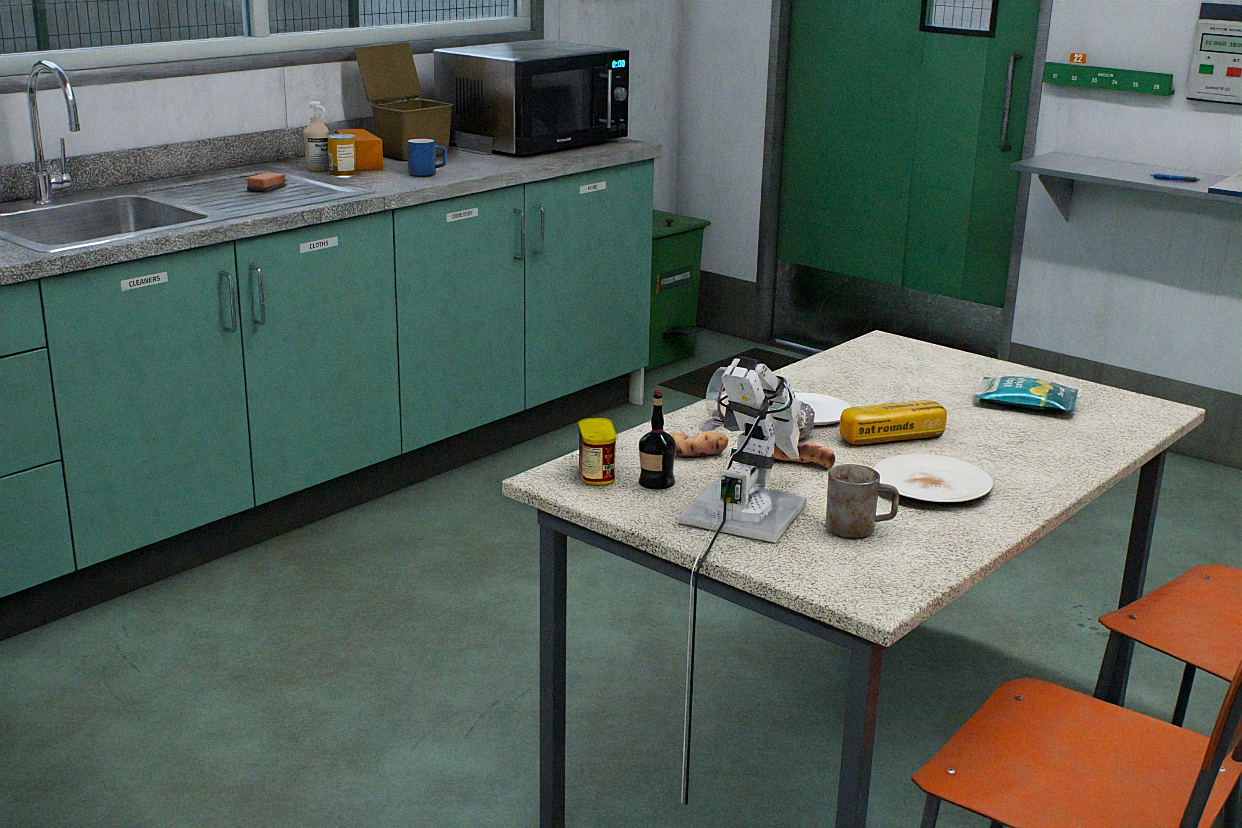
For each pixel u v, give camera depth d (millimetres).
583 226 4377
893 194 5056
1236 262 4270
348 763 2863
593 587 3599
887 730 3014
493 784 2806
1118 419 2705
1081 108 4463
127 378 3290
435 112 4195
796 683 3185
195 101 3903
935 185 4937
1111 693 2980
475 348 4146
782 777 2848
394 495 4110
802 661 3276
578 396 4673
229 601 3491
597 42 5072
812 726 3023
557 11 4881
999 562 2154
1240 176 4135
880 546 2162
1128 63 4331
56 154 3636
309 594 3533
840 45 5044
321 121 3977
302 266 3594
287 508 3844
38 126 3469
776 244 5452
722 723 3027
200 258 3360
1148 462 2795
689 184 5576
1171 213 4361
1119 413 2737
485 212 4040
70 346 3160
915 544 2171
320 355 3710
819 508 2290
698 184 5546
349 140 3900
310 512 3911
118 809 2707
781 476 2411
